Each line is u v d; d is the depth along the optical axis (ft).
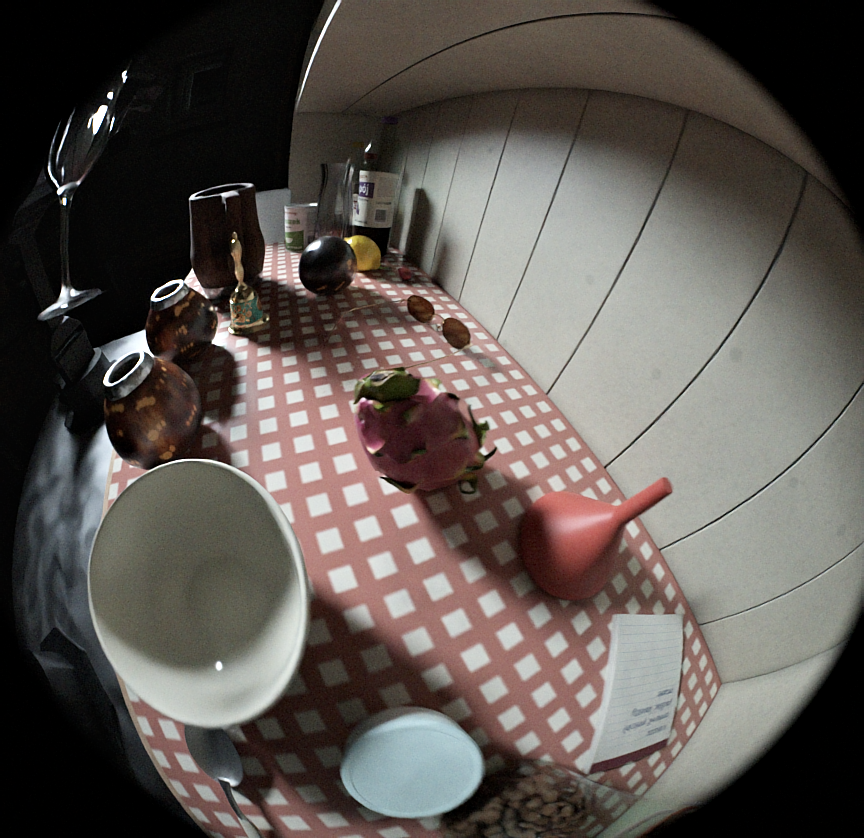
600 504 0.567
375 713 0.311
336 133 1.532
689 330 0.516
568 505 0.629
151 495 0.359
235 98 2.646
